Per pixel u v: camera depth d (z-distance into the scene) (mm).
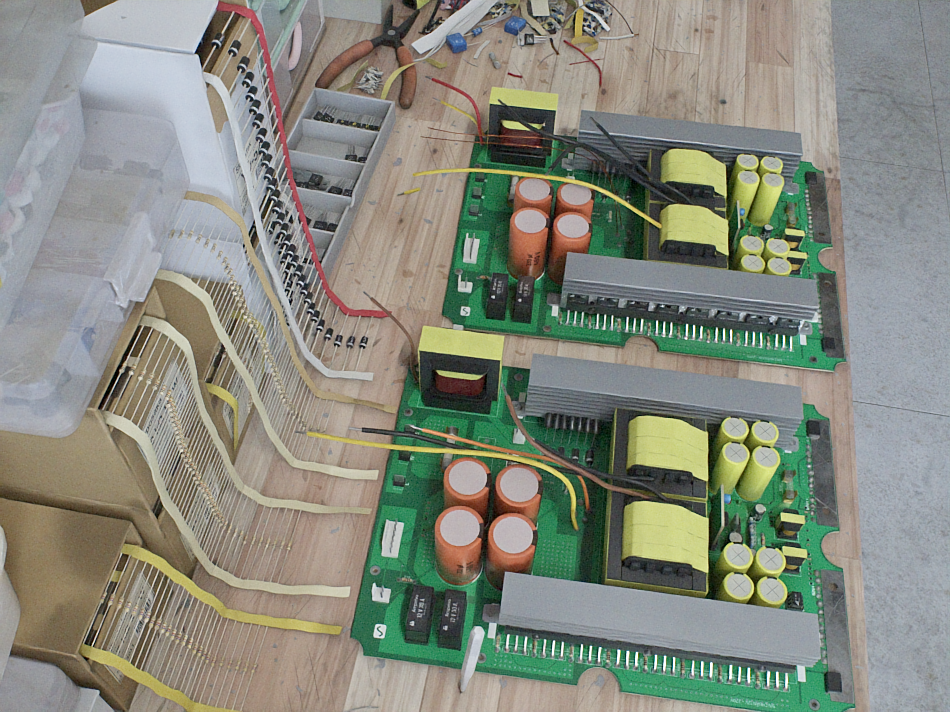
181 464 568
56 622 492
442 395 673
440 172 771
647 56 932
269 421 624
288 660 584
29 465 500
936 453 1560
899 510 1498
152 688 534
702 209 734
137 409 483
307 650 588
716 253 725
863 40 2185
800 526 631
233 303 608
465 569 591
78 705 501
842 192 1900
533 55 927
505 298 722
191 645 587
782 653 545
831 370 717
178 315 601
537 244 723
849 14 2240
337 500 647
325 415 685
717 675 583
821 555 631
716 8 980
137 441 469
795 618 556
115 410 508
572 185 746
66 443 471
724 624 553
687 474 602
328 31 938
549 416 663
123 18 487
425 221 797
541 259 742
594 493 652
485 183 819
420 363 658
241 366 572
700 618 555
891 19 2234
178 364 526
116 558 513
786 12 980
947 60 2152
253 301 636
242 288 626
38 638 487
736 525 621
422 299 749
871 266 1789
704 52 938
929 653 1368
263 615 598
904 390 1629
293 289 701
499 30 948
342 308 733
